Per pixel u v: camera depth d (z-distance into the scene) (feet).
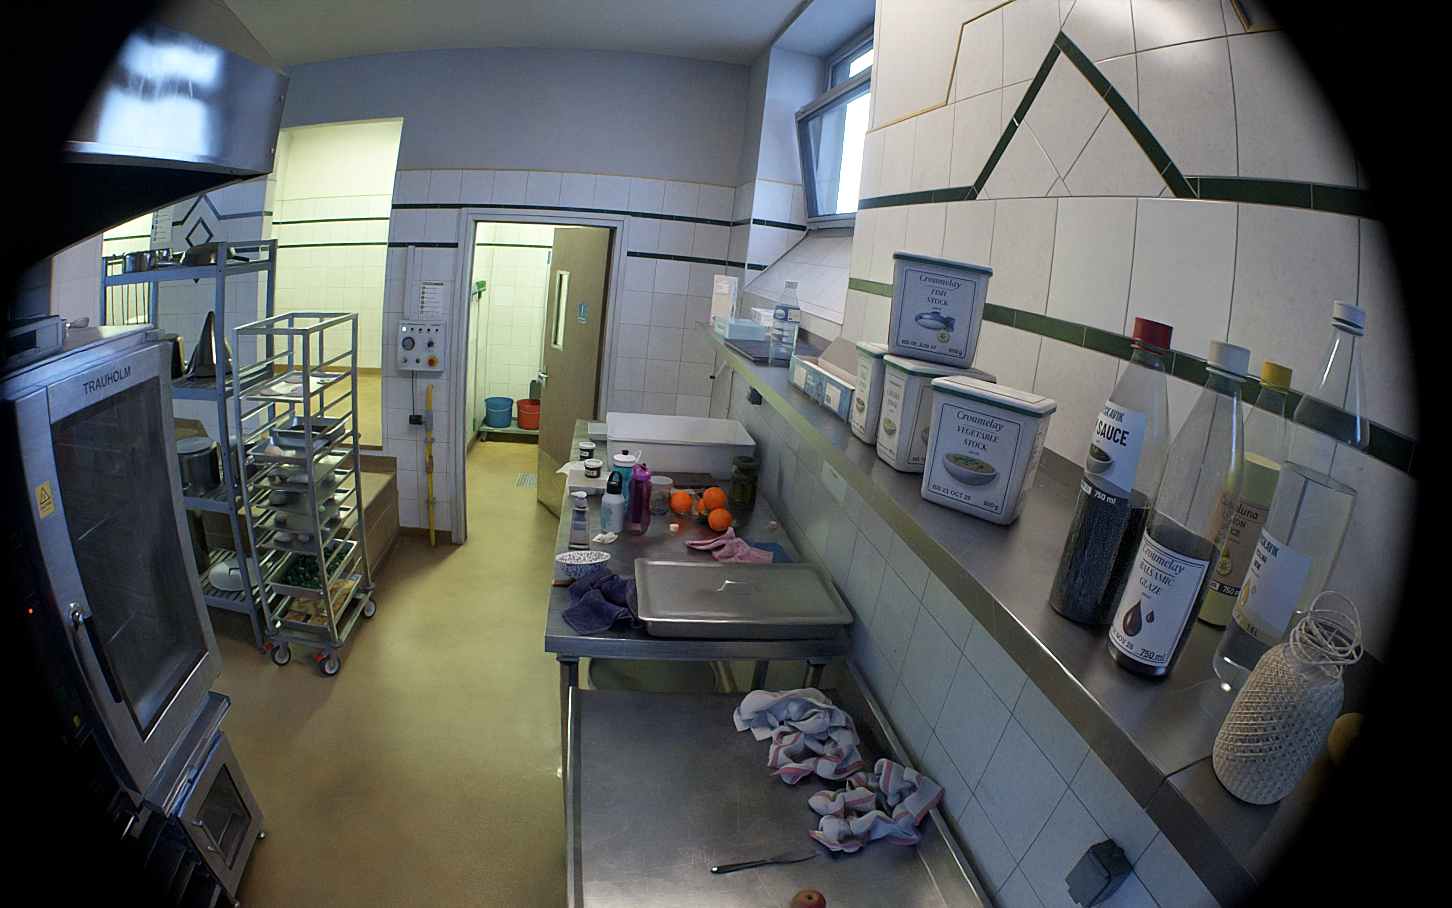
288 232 16.550
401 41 9.491
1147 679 1.295
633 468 6.676
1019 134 3.242
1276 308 1.584
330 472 8.238
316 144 15.892
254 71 2.581
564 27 9.479
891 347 2.907
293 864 4.788
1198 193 1.932
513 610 11.213
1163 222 2.178
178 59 1.786
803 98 10.047
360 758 6.857
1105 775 2.239
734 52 10.556
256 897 4.082
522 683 9.234
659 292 12.476
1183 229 2.057
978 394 2.259
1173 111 1.970
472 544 13.446
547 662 9.874
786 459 7.855
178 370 7.333
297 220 16.503
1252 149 1.559
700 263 12.421
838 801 3.749
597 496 7.854
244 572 7.849
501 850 6.022
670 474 8.319
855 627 5.415
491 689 8.948
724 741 4.565
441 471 12.858
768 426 8.772
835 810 3.706
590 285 13.163
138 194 2.988
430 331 11.776
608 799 3.827
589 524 7.043
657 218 12.044
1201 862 0.736
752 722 4.743
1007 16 3.141
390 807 6.204
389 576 11.533
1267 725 0.774
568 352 14.186
